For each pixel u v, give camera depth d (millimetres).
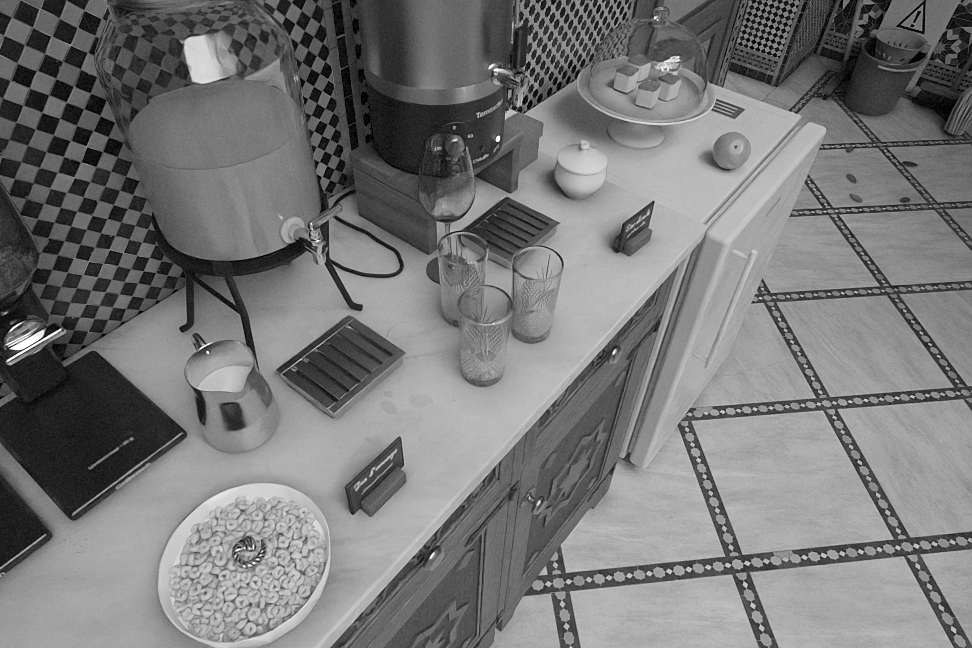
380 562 743
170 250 798
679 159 1414
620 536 1731
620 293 1046
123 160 858
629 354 1254
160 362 925
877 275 2450
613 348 1086
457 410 885
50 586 714
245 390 771
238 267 782
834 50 3605
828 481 1860
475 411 885
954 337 2249
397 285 1043
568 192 1187
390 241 1113
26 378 827
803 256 2510
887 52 3146
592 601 1616
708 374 1927
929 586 1666
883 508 1809
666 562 1688
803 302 2343
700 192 1336
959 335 2256
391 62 910
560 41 1556
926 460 1917
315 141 1102
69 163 807
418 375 923
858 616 1611
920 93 3279
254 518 727
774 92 3365
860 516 1791
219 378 827
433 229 1065
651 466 1875
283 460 826
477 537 1031
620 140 1445
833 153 2998
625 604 1613
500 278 1061
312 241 753
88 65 771
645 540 1725
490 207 1184
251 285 1033
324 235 887
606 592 1632
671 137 1472
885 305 2345
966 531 1771
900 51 3109
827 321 2283
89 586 715
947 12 3166
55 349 908
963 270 2484
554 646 1544
